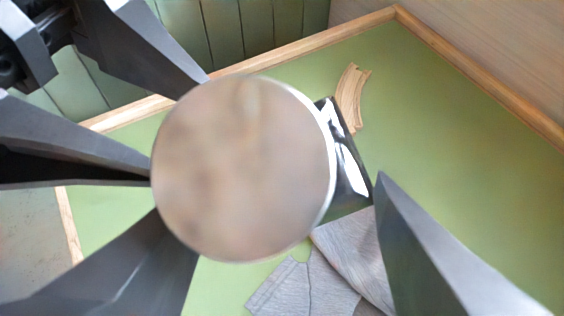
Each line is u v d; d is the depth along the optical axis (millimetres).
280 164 70
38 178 130
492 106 566
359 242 430
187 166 73
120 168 117
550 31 486
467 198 472
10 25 122
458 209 463
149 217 88
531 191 478
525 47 525
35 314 56
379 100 574
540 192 477
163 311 87
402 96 578
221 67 872
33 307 59
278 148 70
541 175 492
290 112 70
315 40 633
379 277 392
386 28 680
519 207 465
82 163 132
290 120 70
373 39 661
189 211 72
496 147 520
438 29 651
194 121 73
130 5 140
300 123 70
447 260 76
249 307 394
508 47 548
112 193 478
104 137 115
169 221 73
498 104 568
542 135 533
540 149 518
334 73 610
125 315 70
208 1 724
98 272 71
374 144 523
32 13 152
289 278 410
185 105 74
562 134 510
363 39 661
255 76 72
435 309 76
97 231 447
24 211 573
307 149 69
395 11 688
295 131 70
